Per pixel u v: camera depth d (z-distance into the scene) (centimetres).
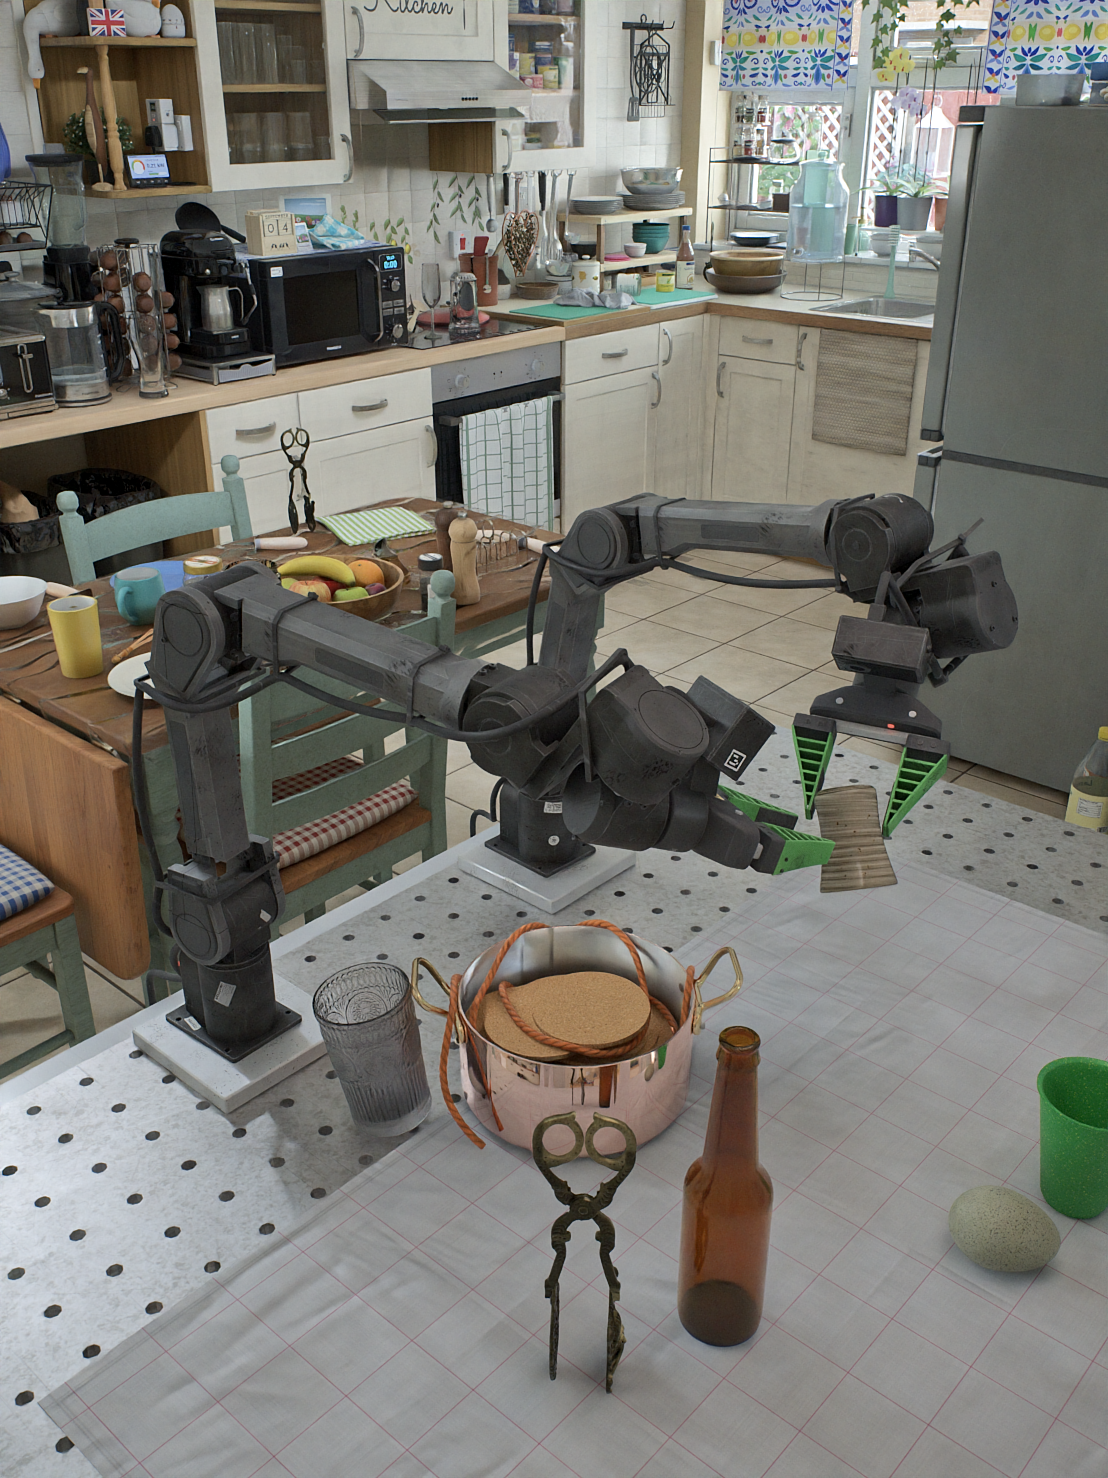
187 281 358.8
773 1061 122.0
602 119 512.4
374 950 138.0
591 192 519.5
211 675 108.3
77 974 221.6
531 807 146.3
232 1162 110.9
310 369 377.6
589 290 472.9
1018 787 347.6
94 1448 87.5
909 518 107.7
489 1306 97.6
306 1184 108.6
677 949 138.0
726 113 551.0
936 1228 104.1
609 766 86.9
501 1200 106.9
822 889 101.8
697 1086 119.0
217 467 357.5
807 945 138.4
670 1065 110.0
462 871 151.8
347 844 232.8
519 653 430.5
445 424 412.5
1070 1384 91.6
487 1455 87.0
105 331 362.5
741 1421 89.2
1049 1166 104.1
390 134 442.1
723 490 518.3
